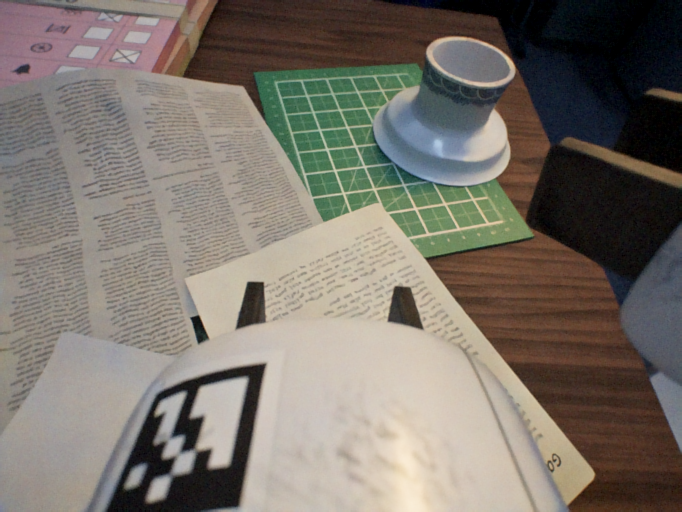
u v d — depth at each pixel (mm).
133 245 243
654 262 54
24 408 185
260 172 290
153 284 229
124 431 59
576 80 1967
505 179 321
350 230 266
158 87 285
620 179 64
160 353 207
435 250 266
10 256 230
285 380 53
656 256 54
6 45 291
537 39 2111
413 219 280
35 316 212
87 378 195
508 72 280
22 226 242
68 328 210
